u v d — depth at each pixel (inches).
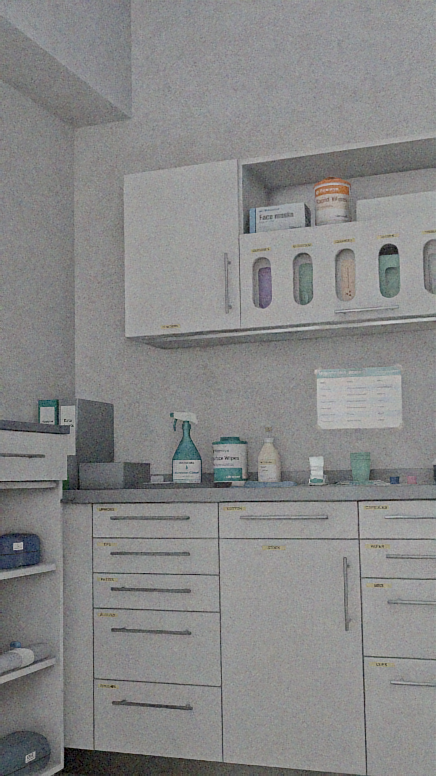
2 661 102.75
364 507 105.88
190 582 112.53
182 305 126.54
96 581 116.94
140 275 129.16
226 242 125.04
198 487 115.48
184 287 126.66
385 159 124.99
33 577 114.96
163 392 140.65
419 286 115.49
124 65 144.85
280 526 109.17
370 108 132.99
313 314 119.99
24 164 135.70
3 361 128.06
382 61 132.95
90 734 115.48
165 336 128.72
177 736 111.47
